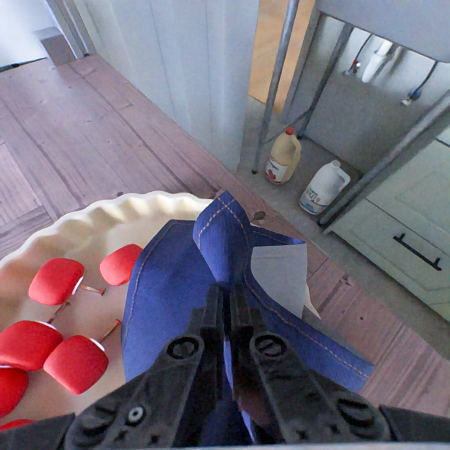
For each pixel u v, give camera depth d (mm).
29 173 247
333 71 1023
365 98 997
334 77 1036
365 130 1086
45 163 255
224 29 587
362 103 1019
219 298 84
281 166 1039
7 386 131
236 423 141
